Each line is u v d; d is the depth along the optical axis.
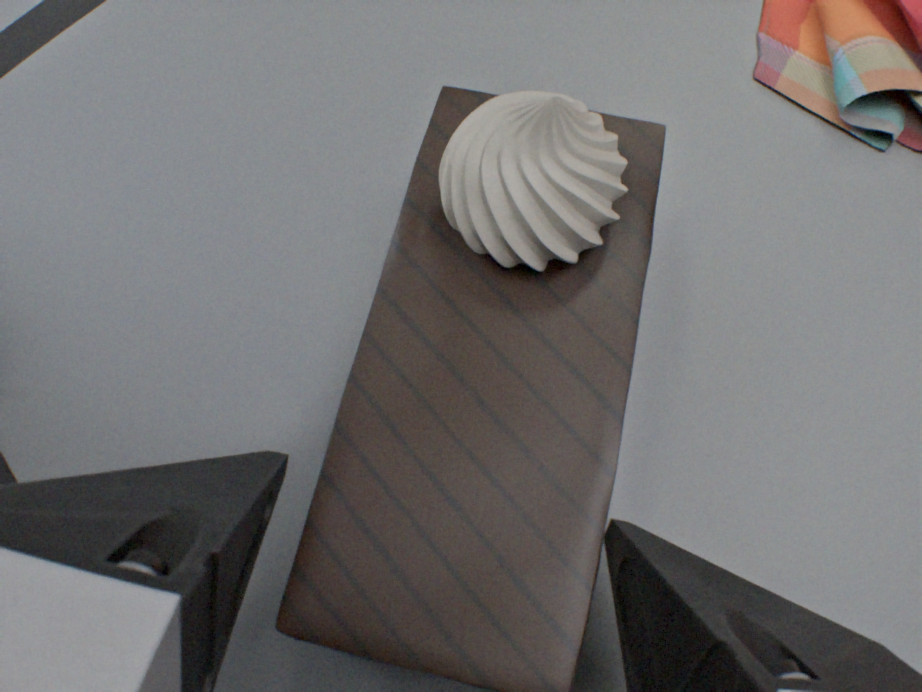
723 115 0.193
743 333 0.168
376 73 0.203
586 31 0.206
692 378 0.165
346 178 0.189
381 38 0.208
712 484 0.155
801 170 0.185
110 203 0.191
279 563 0.153
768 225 0.179
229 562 0.087
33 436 0.166
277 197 0.188
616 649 0.143
